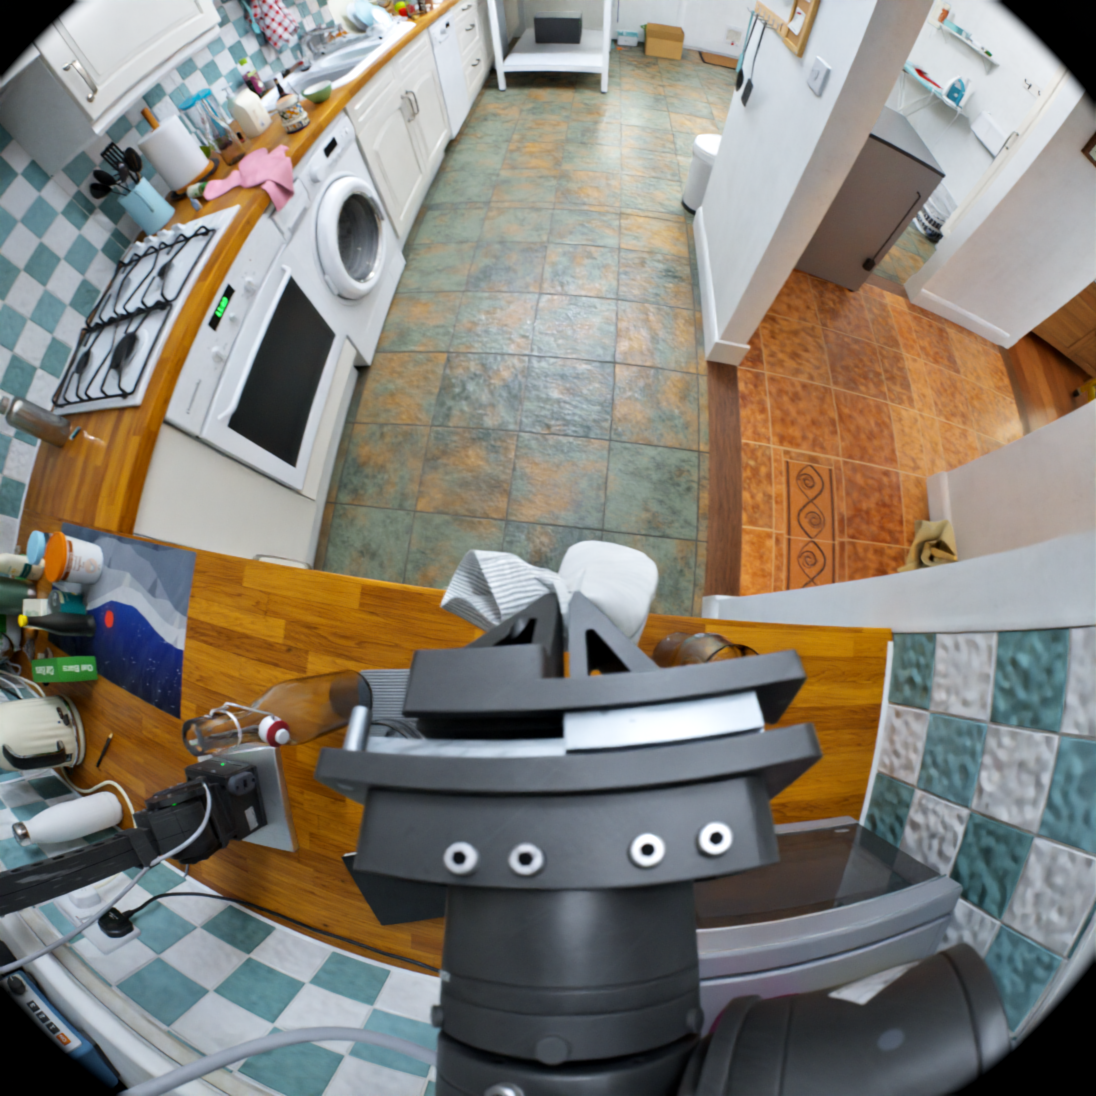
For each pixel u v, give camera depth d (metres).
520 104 2.040
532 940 0.054
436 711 0.085
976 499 1.120
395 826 0.070
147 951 0.243
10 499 0.578
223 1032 0.183
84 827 0.364
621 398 1.544
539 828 0.068
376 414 1.586
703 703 0.079
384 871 0.063
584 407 1.544
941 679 0.365
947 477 1.292
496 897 0.062
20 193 0.312
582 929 0.055
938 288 1.431
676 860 0.059
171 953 0.267
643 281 1.651
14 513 0.596
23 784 0.374
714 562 1.409
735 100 0.983
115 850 0.215
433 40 1.179
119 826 0.465
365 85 0.941
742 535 1.424
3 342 0.459
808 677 0.481
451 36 1.316
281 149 0.762
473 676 0.090
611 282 1.656
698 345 1.577
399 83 1.124
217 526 0.894
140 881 0.371
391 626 0.523
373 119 1.080
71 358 0.703
